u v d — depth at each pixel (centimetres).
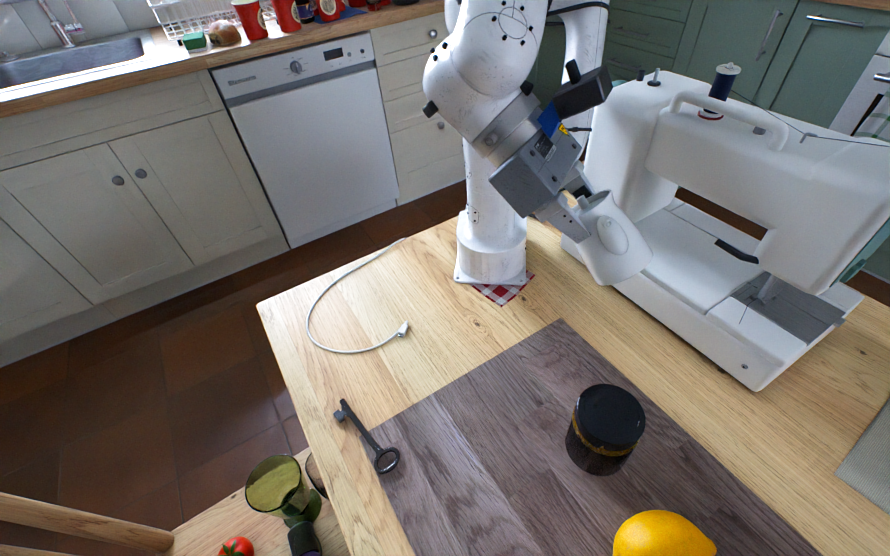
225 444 134.6
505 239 68.8
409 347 64.7
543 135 40.6
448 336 65.6
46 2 142.2
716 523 44.8
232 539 70.4
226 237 176.4
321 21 150.7
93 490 127.2
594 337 63.4
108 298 164.6
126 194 146.7
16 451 138.4
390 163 195.1
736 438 51.2
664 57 191.8
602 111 58.1
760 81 163.4
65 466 133.4
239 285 187.9
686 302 57.4
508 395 57.4
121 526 65.4
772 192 45.2
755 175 45.9
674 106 50.7
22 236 137.9
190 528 75.8
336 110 166.9
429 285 74.0
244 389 148.8
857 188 38.9
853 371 56.3
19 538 119.1
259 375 152.6
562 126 44.1
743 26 161.1
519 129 38.4
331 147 175.0
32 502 54.5
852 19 134.4
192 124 144.8
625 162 58.5
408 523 47.1
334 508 49.0
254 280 189.6
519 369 60.2
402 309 70.4
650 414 54.0
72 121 128.1
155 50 138.5
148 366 159.3
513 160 37.1
